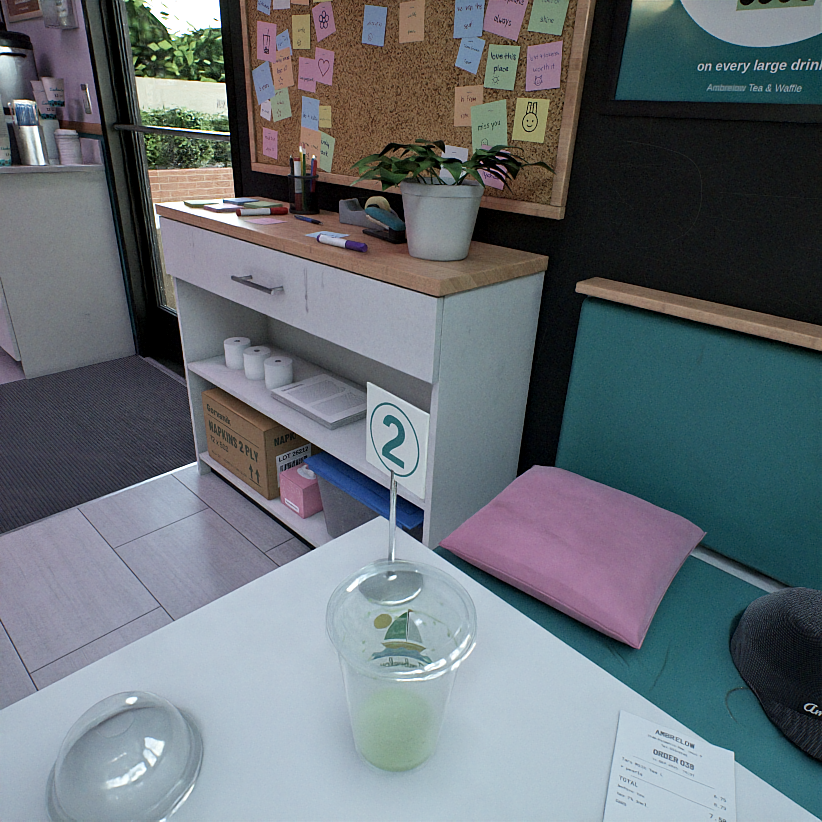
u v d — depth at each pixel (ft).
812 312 3.152
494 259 3.935
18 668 4.448
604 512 3.270
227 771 1.366
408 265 3.681
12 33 8.550
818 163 2.955
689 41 3.184
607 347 3.785
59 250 8.752
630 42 3.387
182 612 5.002
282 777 1.358
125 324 9.792
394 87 4.612
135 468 6.946
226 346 6.081
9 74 8.673
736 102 3.115
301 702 1.532
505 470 4.718
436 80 4.326
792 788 2.304
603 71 3.541
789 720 2.515
